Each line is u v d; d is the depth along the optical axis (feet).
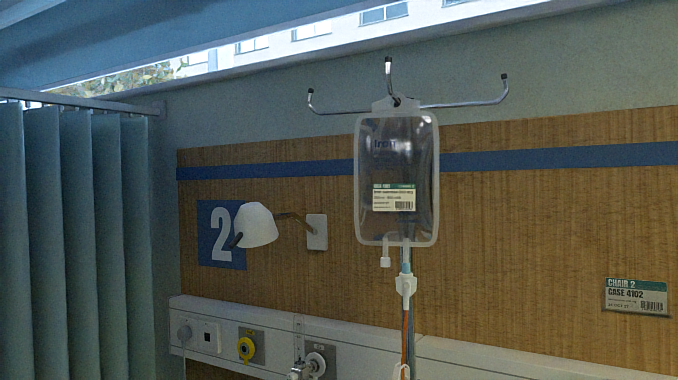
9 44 7.064
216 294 4.432
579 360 2.768
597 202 2.691
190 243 4.609
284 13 4.193
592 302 2.721
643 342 2.592
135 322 4.411
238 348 3.890
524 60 2.936
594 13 2.720
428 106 2.075
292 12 4.144
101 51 5.756
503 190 2.973
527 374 2.742
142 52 5.318
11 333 3.503
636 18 2.610
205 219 4.478
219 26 4.640
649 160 2.546
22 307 3.487
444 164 3.173
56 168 3.692
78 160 3.925
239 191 4.226
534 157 2.862
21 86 6.895
